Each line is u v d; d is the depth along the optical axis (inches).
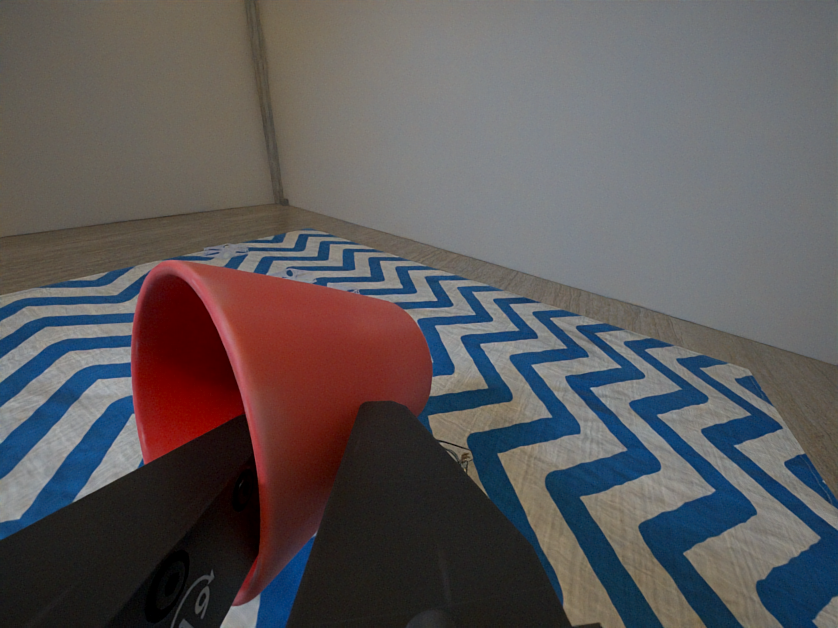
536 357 13.75
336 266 20.08
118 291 14.31
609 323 17.69
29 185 18.33
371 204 28.00
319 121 27.03
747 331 17.95
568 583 6.48
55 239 18.64
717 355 15.94
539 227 21.48
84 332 11.52
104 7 18.50
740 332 18.15
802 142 13.90
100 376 9.79
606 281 20.76
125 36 19.73
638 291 20.03
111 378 9.78
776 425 11.64
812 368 15.94
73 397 8.97
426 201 25.06
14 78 16.54
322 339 3.50
